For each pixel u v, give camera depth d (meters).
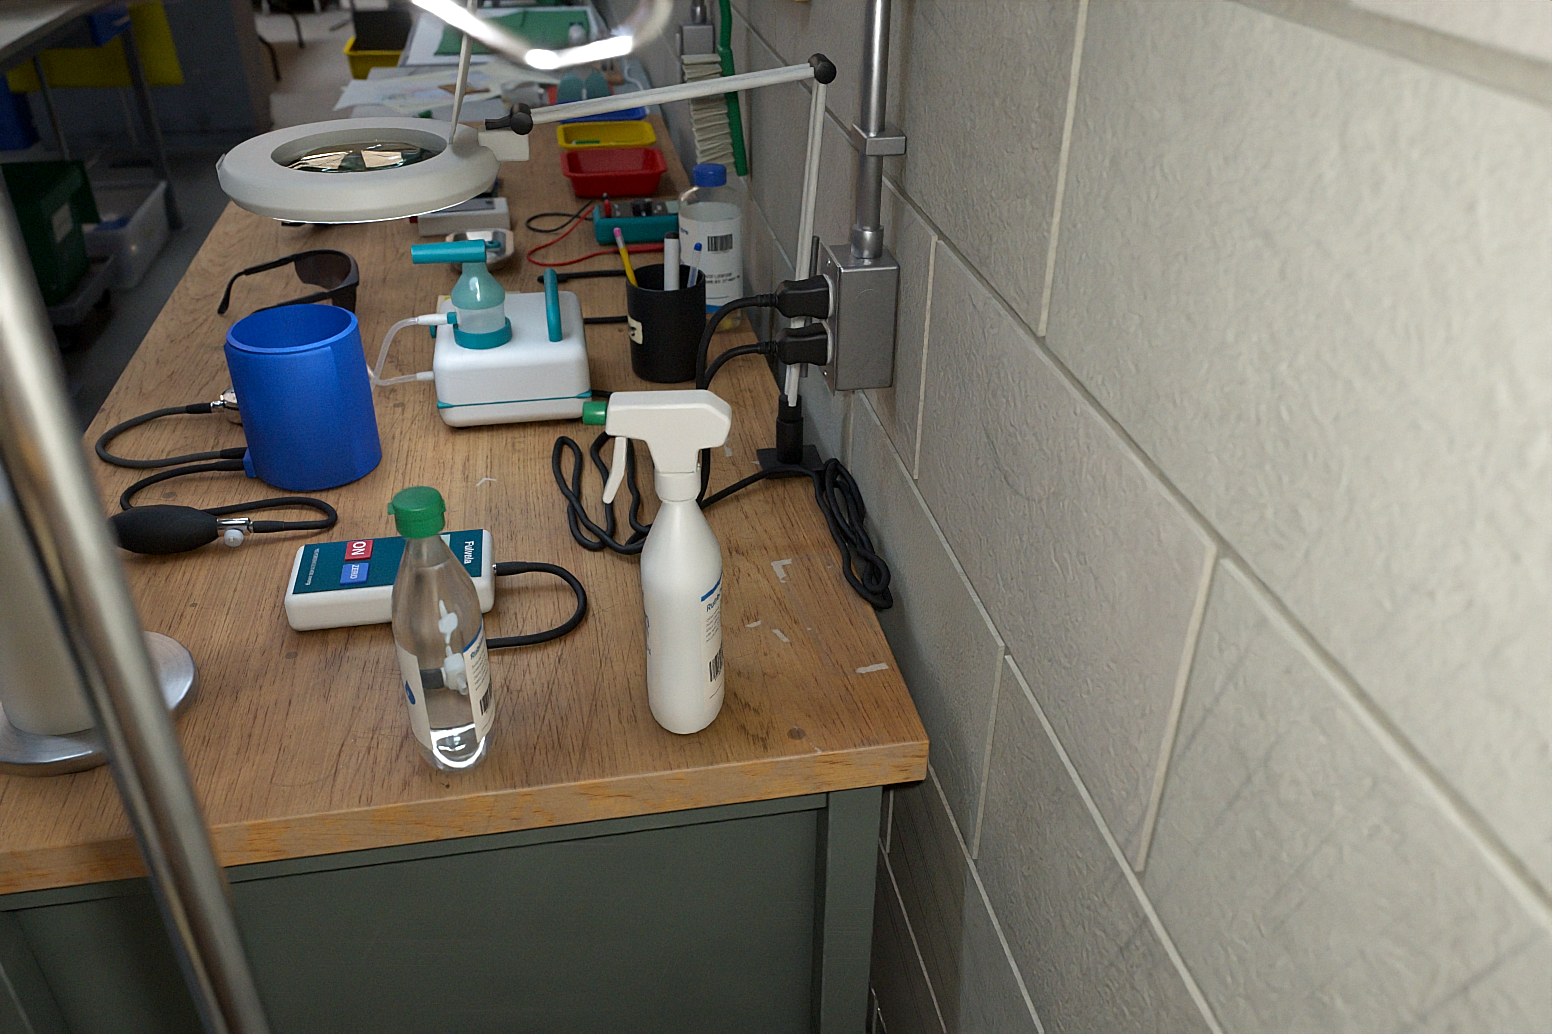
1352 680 0.431
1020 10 0.658
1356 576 0.417
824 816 0.920
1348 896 0.438
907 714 0.876
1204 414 0.506
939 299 0.843
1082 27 0.592
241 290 1.566
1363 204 0.396
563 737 0.854
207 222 4.623
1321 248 0.419
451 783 0.815
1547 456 0.330
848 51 1.026
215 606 0.984
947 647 0.899
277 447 1.109
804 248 1.061
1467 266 0.353
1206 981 0.549
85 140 5.433
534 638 0.937
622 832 0.883
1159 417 0.545
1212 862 0.534
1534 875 0.349
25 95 5.471
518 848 0.921
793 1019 1.083
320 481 1.129
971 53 0.738
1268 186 0.447
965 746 0.878
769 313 1.527
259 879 0.892
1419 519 0.383
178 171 5.190
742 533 1.079
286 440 1.104
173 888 0.363
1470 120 0.347
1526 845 0.351
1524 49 0.326
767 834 0.959
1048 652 0.702
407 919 0.938
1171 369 0.530
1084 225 0.604
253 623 0.964
